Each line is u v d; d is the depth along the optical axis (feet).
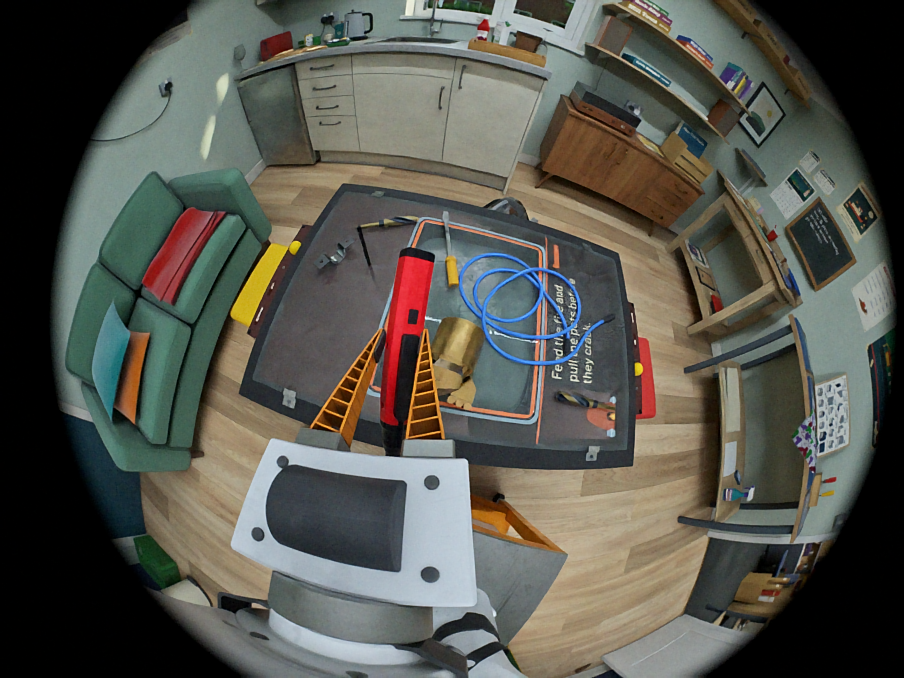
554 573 1.172
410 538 0.203
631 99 3.587
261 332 1.274
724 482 2.513
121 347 0.775
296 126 3.545
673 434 3.748
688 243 5.201
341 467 0.267
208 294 2.219
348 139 4.145
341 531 0.165
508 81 2.899
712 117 2.702
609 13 1.840
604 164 4.412
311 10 1.778
